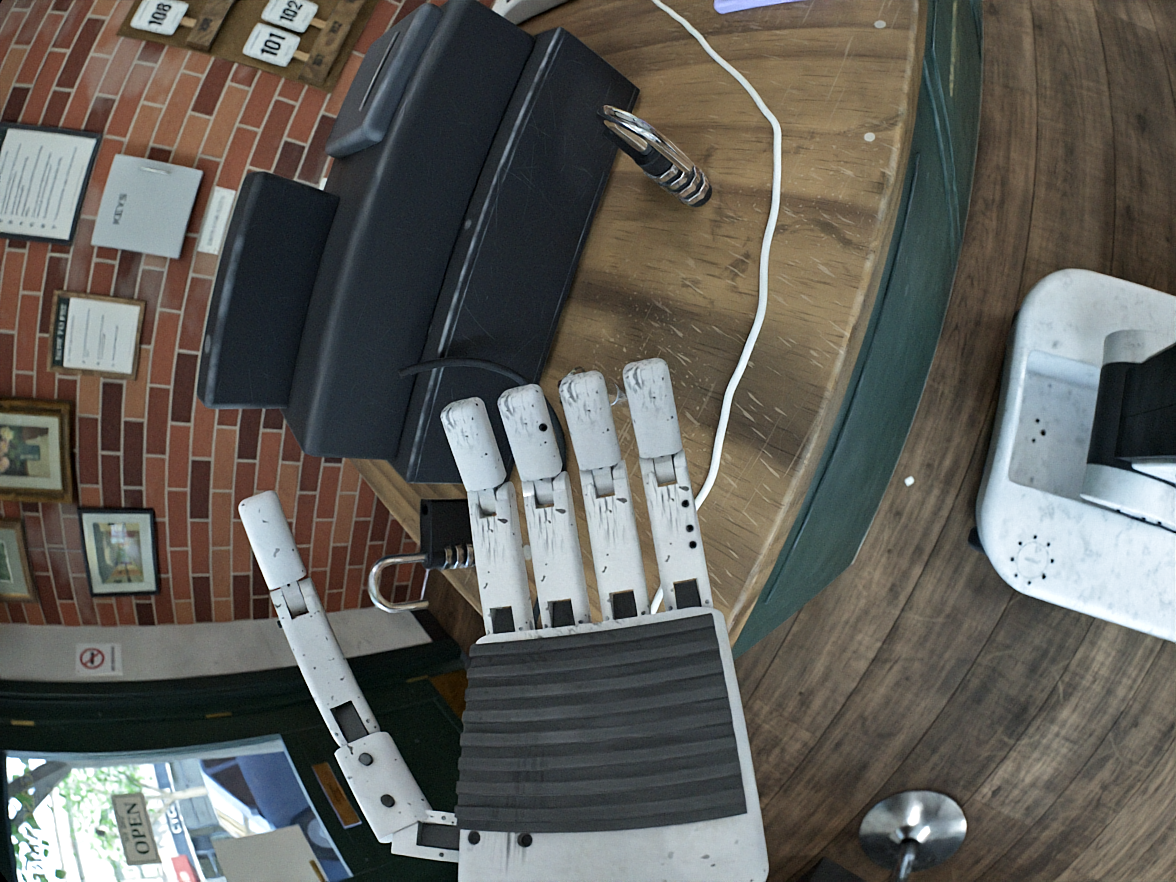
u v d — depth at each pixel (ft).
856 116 0.778
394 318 1.013
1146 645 1.647
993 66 2.415
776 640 3.726
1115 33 1.367
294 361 1.068
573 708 0.379
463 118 0.918
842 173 0.809
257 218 0.829
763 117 0.921
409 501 1.783
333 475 5.613
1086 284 1.492
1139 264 1.826
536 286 1.176
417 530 1.734
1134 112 1.536
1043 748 2.062
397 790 0.348
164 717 3.282
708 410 0.997
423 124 0.864
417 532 1.734
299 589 0.437
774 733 3.610
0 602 2.374
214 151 3.235
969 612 2.722
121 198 2.583
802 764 3.390
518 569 0.515
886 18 0.696
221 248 3.720
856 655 3.263
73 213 2.357
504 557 0.513
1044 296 1.666
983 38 2.405
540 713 0.381
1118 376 1.025
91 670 2.979
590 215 1.202
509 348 1.192
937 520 2.976
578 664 0.411
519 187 1.027
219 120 3.117
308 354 0.998
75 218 2.382
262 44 2.905
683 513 0.494
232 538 4.812
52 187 2.059
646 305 1.116
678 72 1.079
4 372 2.217
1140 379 0.866
